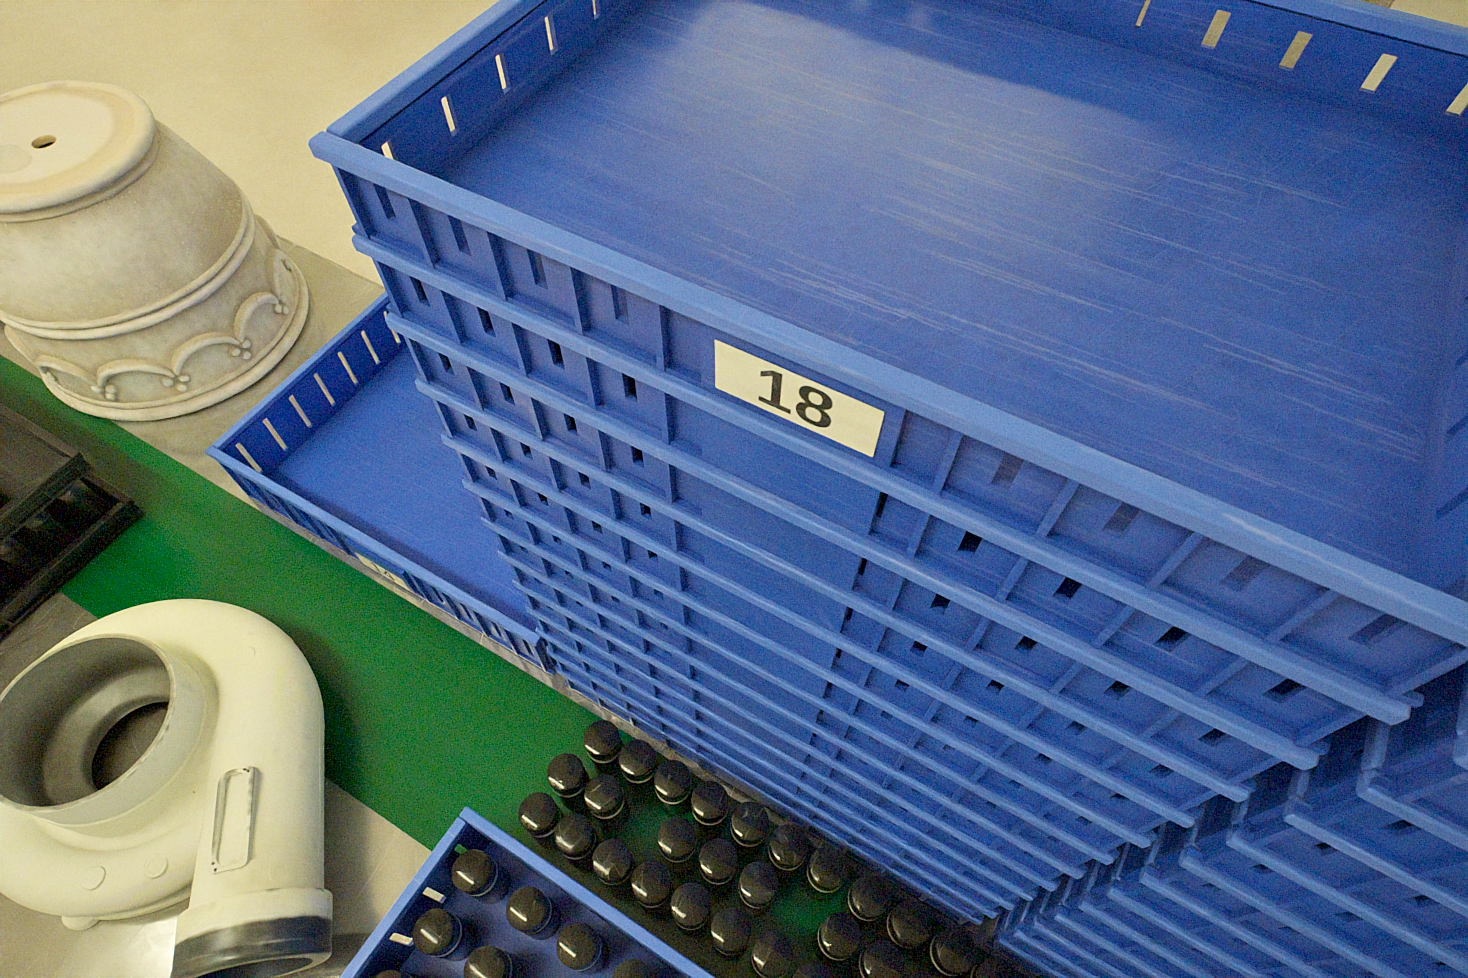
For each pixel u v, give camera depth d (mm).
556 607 596
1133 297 329
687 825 663
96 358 885
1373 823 298
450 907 687
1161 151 378
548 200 355
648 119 386
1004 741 391
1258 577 242
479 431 439
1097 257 341
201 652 734
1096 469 235
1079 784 384
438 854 637
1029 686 339
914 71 409
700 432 333
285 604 836
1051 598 298
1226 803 389
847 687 431
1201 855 386
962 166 371
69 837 685
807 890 691
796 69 409
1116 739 333
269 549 869
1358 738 308
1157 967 517
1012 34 428
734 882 706
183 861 667
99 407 942
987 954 680
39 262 808
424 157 352
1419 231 352
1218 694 289
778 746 578
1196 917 440
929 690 385
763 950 617
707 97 396
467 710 781
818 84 403
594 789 677
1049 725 365
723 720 598
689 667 547
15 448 828
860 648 394
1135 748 331
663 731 724
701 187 361
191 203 869
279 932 600
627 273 275
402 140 338
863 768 533
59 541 831
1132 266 338
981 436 247
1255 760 304
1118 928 492
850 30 428
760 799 727
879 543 322
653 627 535
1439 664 227
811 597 380
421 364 406
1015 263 338
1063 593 309
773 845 656
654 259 337
